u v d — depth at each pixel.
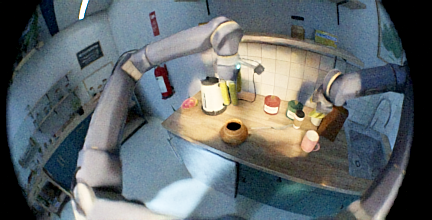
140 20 1.195
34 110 0.639
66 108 1.319
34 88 0.584
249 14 0.681
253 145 0.671
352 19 0.263
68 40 0.989
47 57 0.703
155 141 2.041
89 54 1.476
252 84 1.007
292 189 0.607
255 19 0.685
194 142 0.786
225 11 0.747
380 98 0.321
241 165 0.736
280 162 0.558
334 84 0.228
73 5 0.494
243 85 1.062
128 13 1.207
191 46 0.317
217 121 0.858
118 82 0.306
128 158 1.804
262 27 0.697
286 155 0.579
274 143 0.652
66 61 1.110
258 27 0.712
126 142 2.096
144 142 2.051
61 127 1.179
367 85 0.148
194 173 1.270
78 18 0.917
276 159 0.577
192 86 1.427
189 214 1.120
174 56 0.354
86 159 0.162
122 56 0.374
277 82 0.873
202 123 0.864
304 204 0.637
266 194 0.820
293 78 0.780
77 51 1.245
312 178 0.440
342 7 0.266
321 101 0.327
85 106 1.561
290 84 0.819
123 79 0.321
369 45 0.255
